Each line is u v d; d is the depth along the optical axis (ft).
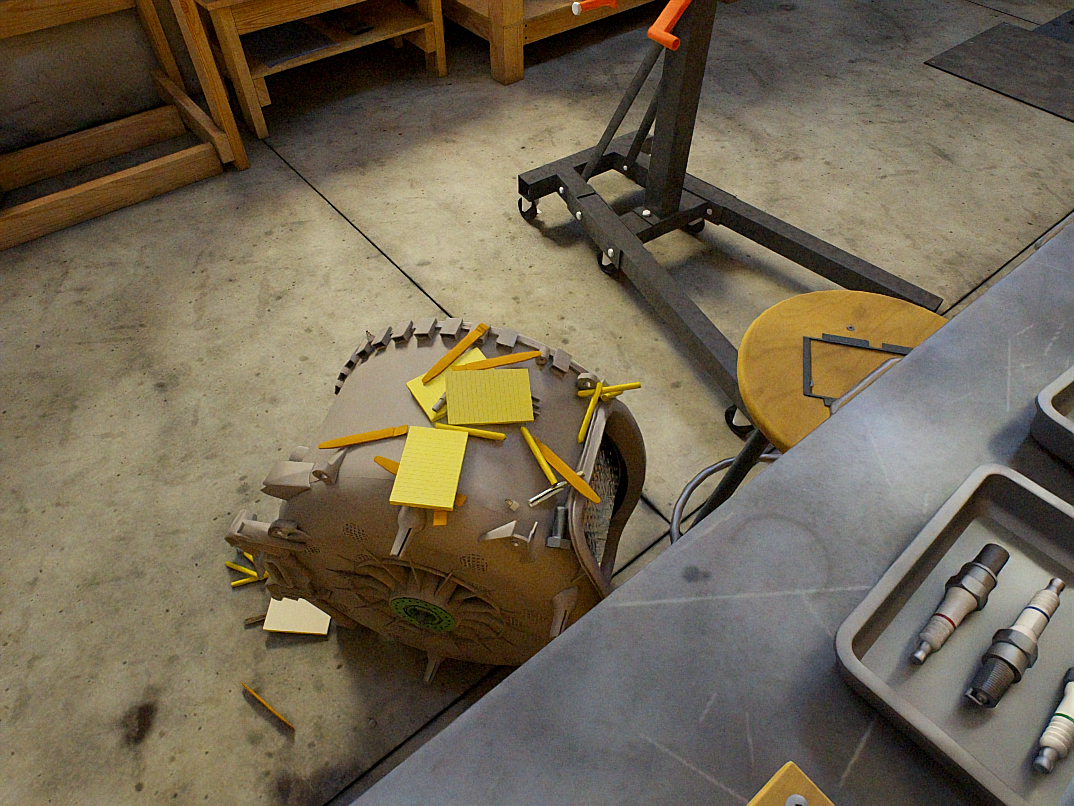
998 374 1.485
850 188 7.178
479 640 3.507
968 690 1.021
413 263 6.330
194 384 5.367
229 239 6.527
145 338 5.680
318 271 6.244
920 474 1.318
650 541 4.538
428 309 5.939
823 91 8.520
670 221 6.061
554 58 9.023
